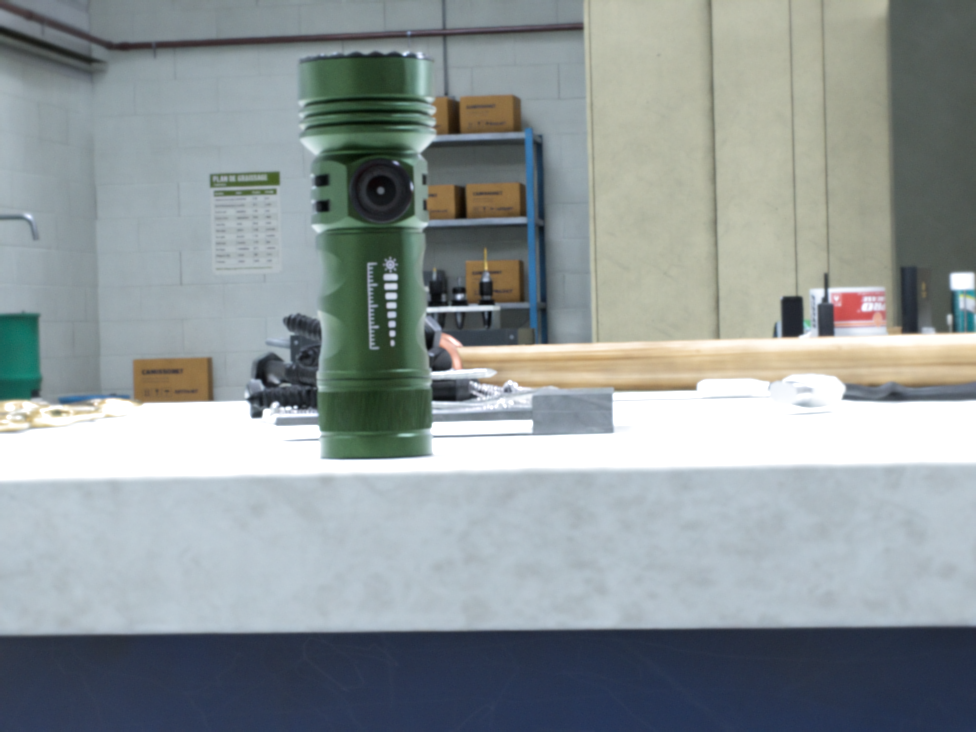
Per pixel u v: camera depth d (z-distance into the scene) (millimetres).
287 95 14642
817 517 587
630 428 780
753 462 590
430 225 14027
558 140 14426
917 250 9325
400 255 632
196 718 645
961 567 583
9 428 866
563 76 14414
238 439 776
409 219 632
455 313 8784
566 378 1069
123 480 611
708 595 591
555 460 603
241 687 644
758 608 590
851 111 10237
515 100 14139
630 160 10417
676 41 10380
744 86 10296
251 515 606
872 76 10222
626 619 594
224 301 14720
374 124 627
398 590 602
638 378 1067
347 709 640
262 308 14690
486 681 635
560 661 632
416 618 601
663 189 10401
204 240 14729
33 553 614
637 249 10421
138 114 14769
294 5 14627
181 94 14730
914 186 9321
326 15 14600
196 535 608
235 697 644
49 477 614
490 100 14070
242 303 14706
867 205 10236
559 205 14433
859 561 586
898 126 9325
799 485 588
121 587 611
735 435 712
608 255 10438
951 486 583
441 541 600
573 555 596
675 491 592
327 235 634
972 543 583
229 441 763
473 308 8743
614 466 594
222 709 644
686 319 10398
